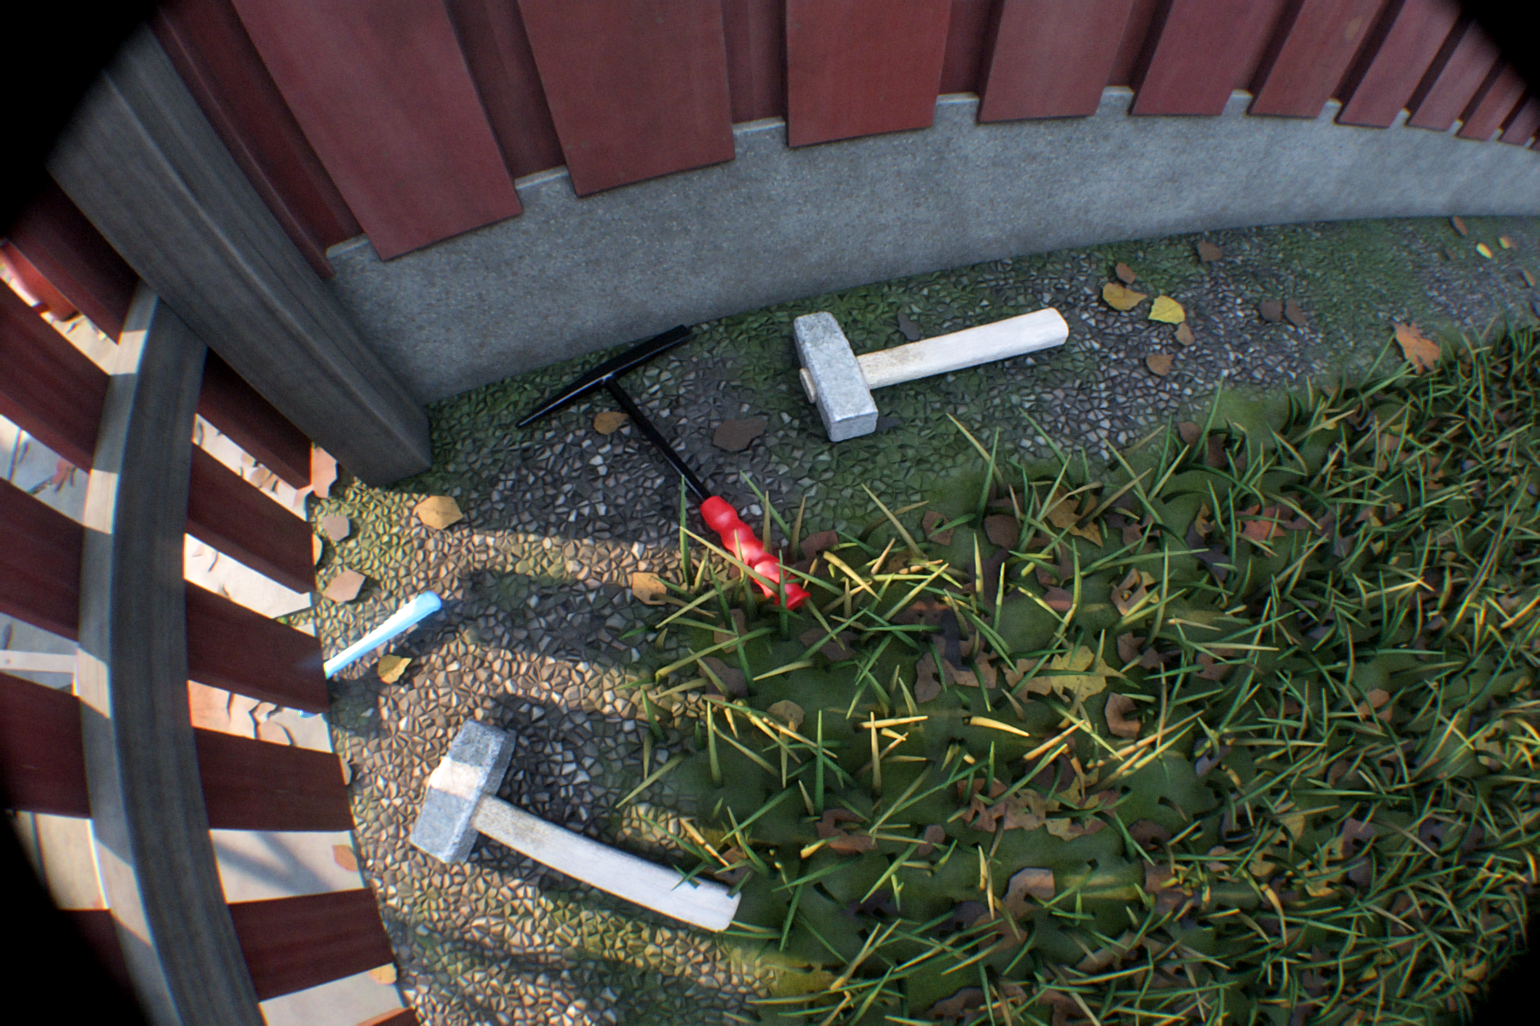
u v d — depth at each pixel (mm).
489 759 539
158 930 208
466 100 413
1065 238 790
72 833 498
